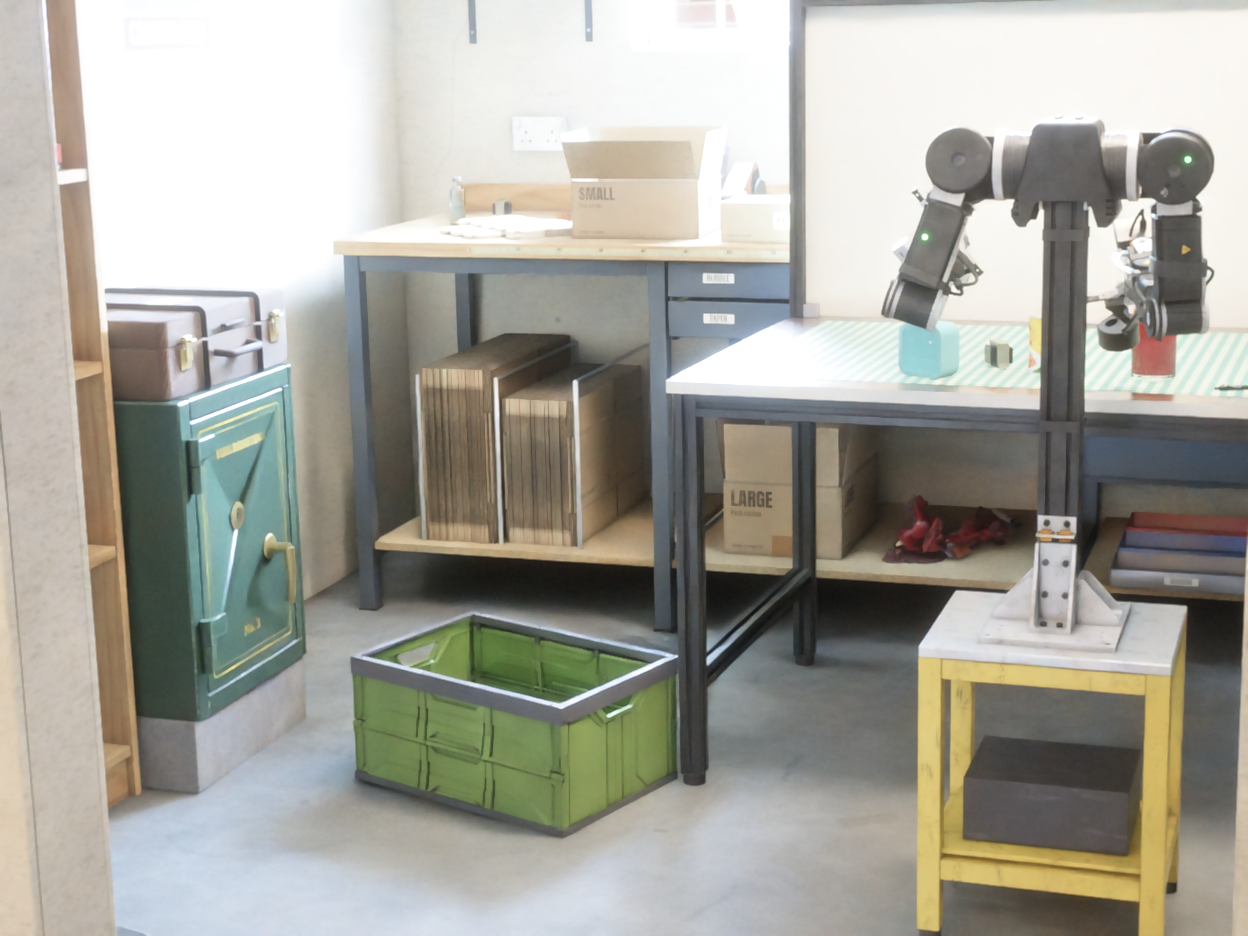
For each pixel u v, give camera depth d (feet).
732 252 15.058
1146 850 10.132
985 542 16.156
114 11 14.016
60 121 12.041
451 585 17.387
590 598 16.907
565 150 15.496
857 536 16.213
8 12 5.720
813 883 11.339
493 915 11.032
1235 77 13.379
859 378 12.174
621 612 16.495
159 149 14.626
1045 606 10.507
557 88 17.806
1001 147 10.095
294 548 13.826
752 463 15.779
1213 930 10.670
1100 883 10.246
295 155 16.546
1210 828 11.969
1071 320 10.223
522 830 12.163
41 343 5.933
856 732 13.663
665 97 17.523
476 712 12.289
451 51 18.041
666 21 17.835
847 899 11.128
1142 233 10.891
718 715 14.050
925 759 10.400
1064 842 10.461
